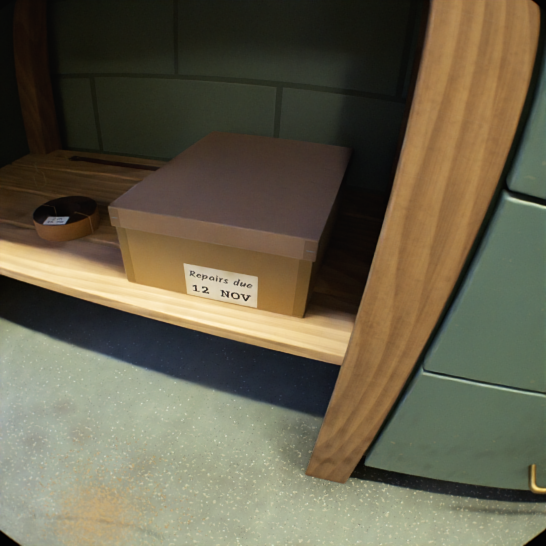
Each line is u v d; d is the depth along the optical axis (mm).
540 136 198
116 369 713
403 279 295
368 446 490
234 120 855
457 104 208
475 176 231
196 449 595
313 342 473
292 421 648
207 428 628
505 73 187
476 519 495
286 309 502
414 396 370
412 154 235
